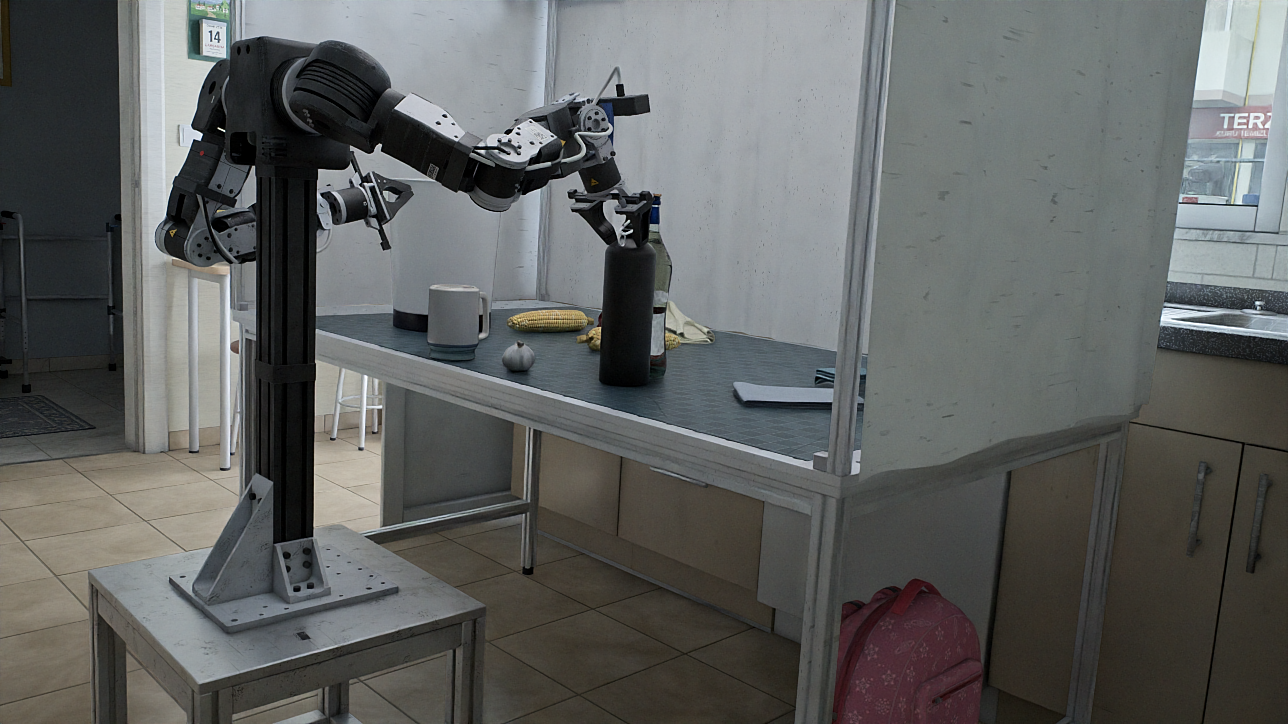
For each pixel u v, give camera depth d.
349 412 4.488
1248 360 1.712
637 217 1.481
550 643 2.450
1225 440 1.746
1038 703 2.015
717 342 2.137
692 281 2.438
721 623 2.627
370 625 1.378
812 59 2.142
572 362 1.764
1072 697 1.770
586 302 2.702
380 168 2.444
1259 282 2.206
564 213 2.756
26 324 4.803
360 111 1.251
